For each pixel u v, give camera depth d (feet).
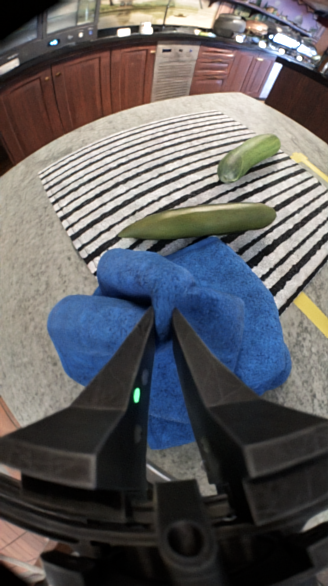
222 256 0.674
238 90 5.055
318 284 0.836
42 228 0.585
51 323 0.395
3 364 0.418
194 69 3.247
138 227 0.602
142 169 0.763
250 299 0.642
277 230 0.841
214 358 0.220
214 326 0.405
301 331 0.750
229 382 0.192
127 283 0.401
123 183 0.718
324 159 1.248
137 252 0.444
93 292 0.593
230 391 0.182
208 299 0.369
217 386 0.185
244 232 0.790
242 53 3.216
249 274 0.667
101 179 0.698
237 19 1.864
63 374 0.494
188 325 0.269
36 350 0.482
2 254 0.503
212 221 0.640
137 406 0.183
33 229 0.572
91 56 1.272
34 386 0.446
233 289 0.650
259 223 0.696
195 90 4.129
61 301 0.424
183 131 0.917
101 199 0.673
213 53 2.878
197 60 2.934
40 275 0.546
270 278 0.760
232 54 3.144
